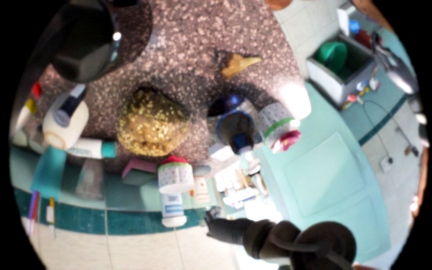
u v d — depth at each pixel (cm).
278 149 20.7
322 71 70.5
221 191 526.1
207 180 51.3
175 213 24.8
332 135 78.8
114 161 21.2
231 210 500.3
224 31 8.7
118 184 25.5
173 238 27.8
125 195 25.5
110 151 14.8
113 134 15.4
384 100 39.6
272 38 9.8
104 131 14.1
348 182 61.1
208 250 32.0
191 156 28.2
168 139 15.6
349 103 68.5
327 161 79.9
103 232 15.9
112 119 13.2
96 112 11.1
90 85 8.0
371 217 34.6
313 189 84.5
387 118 38.7
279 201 109.3
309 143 95.7
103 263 11.0
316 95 93.4
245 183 261.1
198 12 6.6
